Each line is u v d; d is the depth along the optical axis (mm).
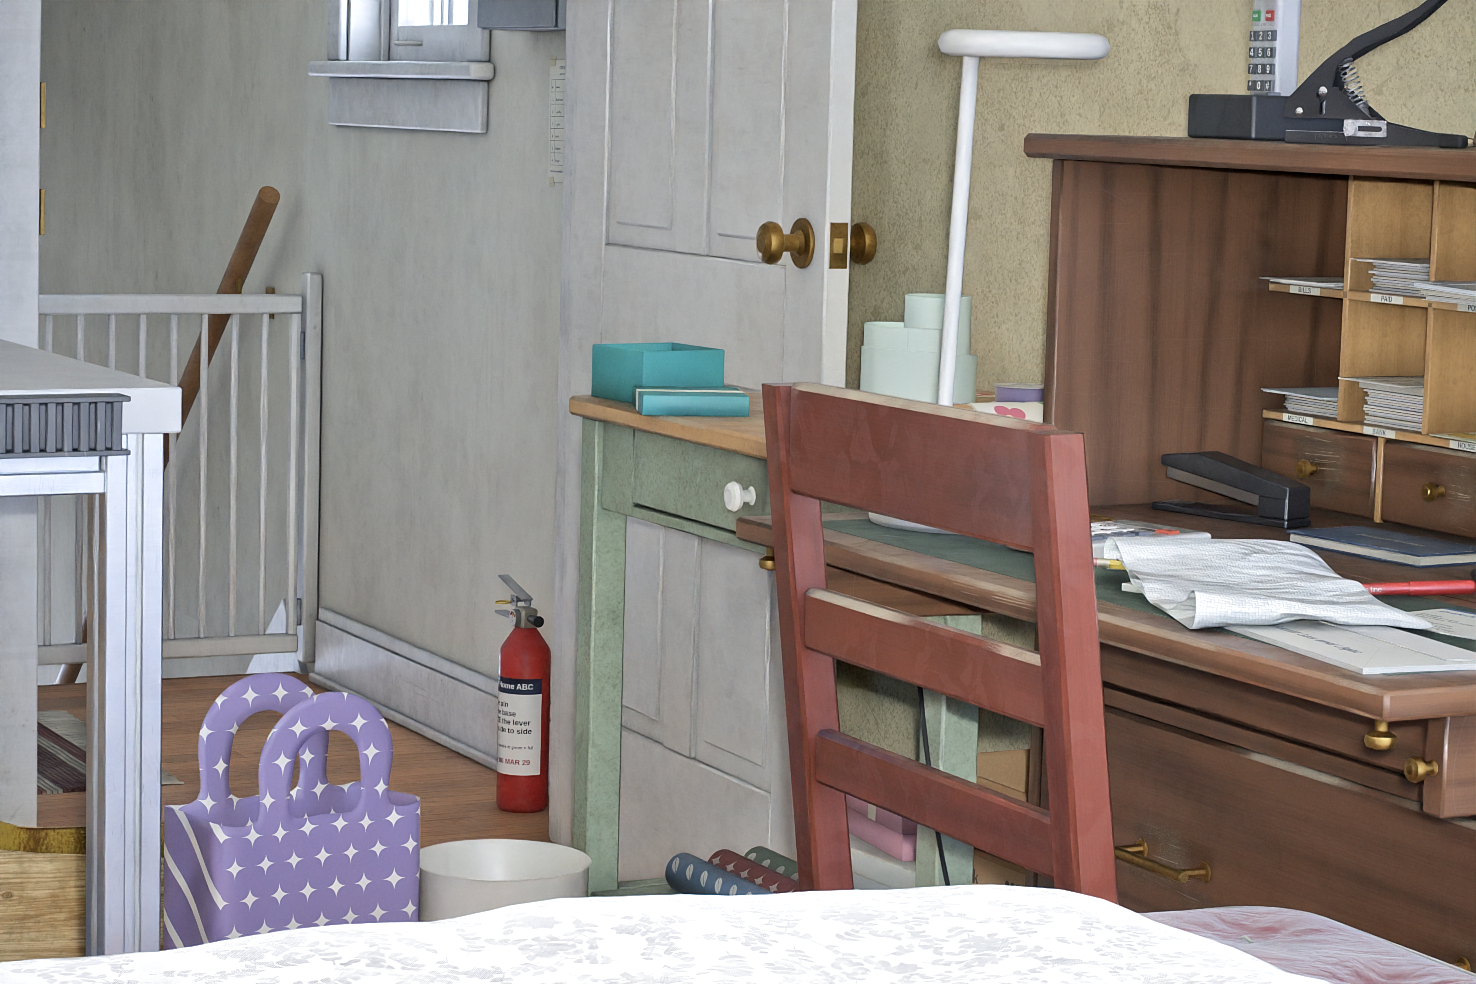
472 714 5618
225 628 6806
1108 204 3082
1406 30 2756
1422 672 2229
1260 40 3059
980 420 2181
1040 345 4046
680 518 3664
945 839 3175
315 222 6273
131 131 7283
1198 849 2892
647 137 4546
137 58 7230
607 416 3773
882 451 2306
